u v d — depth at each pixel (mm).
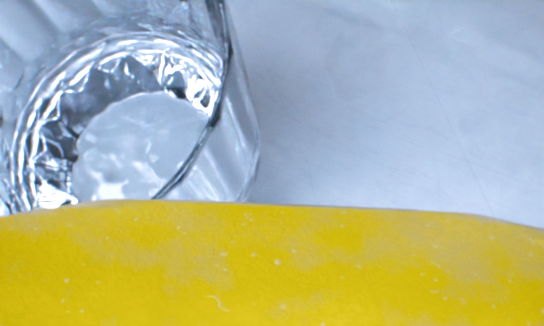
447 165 328
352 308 86
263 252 92
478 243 95
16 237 91
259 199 336
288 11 351
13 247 90
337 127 338
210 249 92
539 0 337
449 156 329
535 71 331
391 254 93
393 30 343
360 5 347
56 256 89
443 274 91
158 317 84
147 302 85
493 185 324
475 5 340
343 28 346
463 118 331
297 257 91
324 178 334
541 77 330
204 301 86
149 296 86
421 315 86
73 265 88
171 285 87
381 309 86
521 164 324
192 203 98
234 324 84
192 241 93
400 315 86
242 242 93
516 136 326
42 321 83
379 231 96
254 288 87
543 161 323
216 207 98
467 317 86
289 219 97
